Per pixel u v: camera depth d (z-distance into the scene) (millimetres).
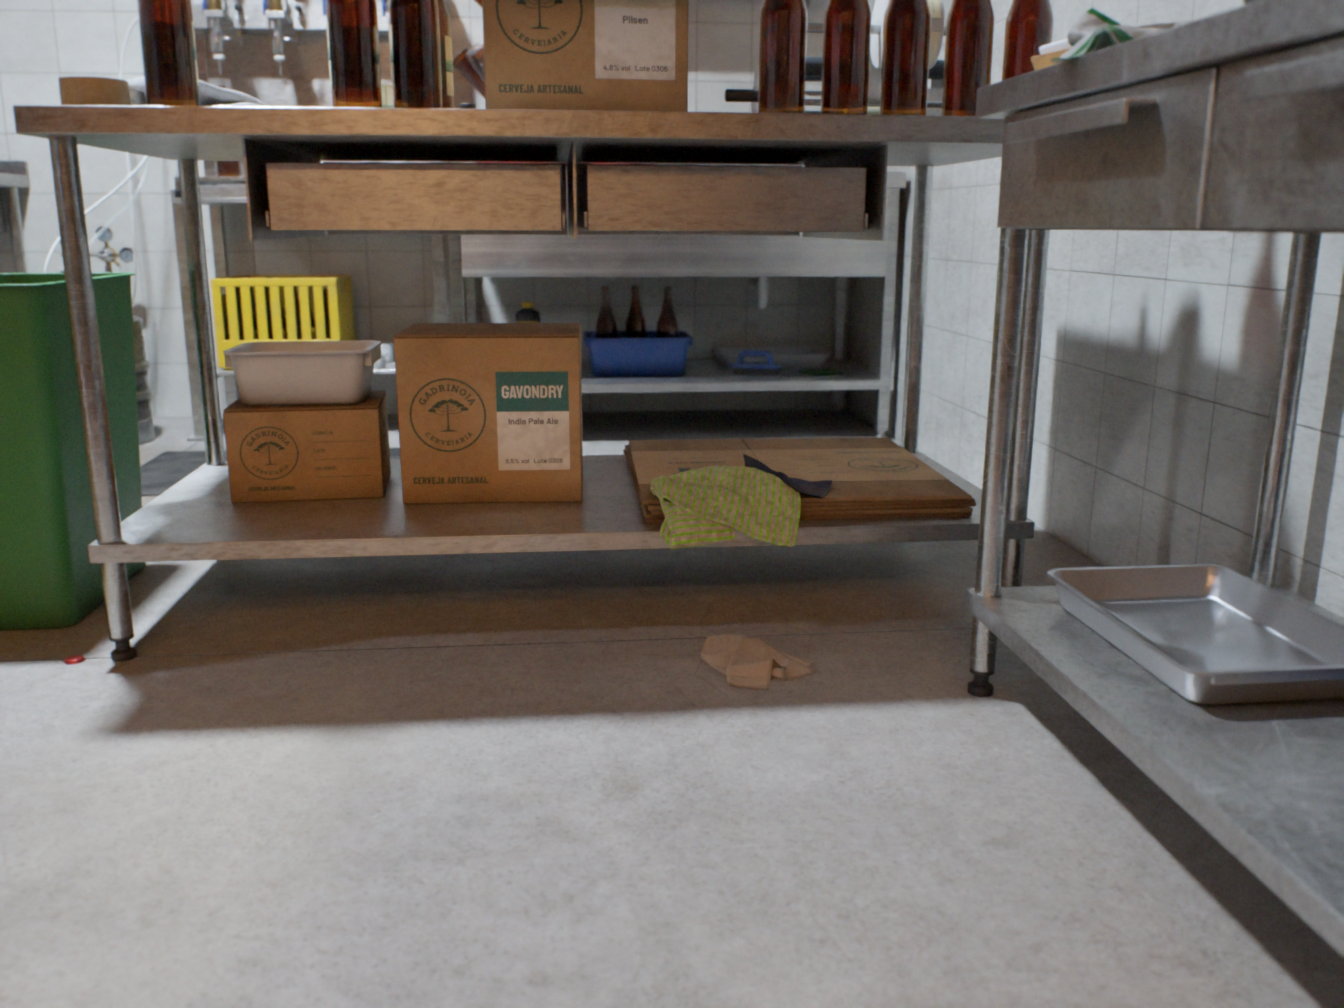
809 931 1136
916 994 1042
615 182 1807
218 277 3962
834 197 1850
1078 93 1258
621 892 1202
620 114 1678
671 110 1819
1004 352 1581
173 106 1610
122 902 1177
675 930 1137
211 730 1581
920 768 1480
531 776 1455
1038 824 1341
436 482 2034
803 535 1896
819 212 1853
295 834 1313
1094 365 2375
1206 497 1975
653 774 1462
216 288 3649
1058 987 1052
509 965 1082
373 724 1604
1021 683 1757
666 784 1436
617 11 1771
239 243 4017
